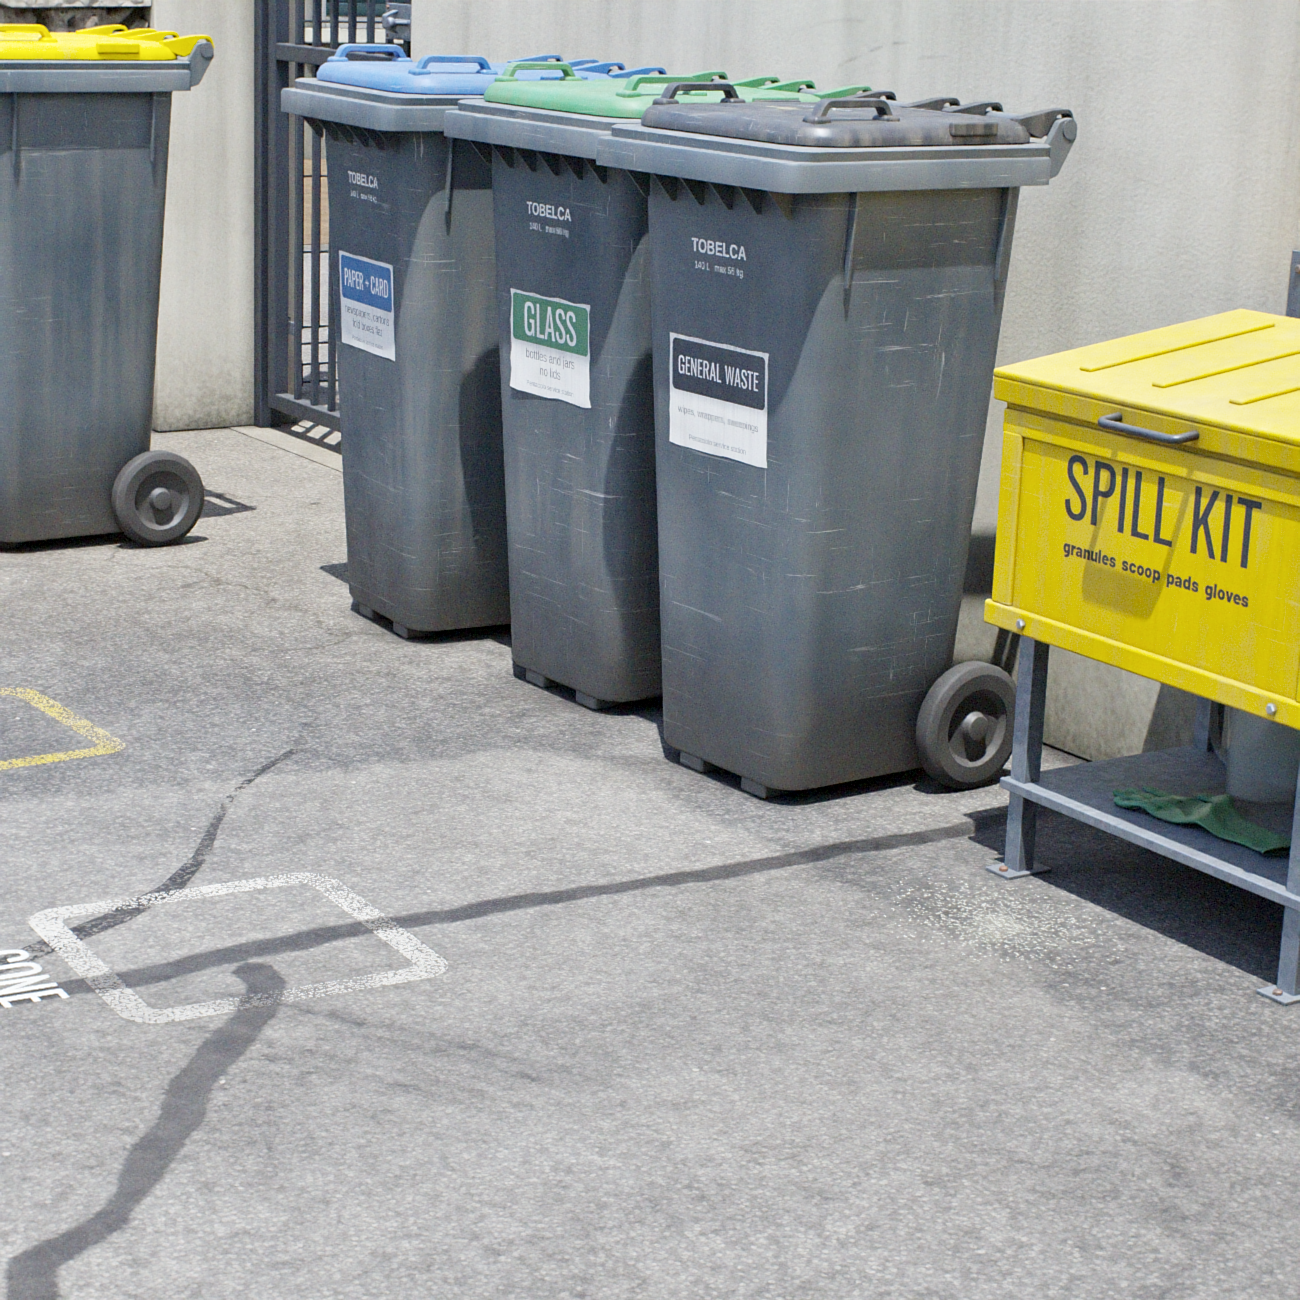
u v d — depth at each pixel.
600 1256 2.739
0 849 3.858
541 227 4.527
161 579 5.456
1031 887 3.857
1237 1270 2.758
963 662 4.698
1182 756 4.031
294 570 5.572
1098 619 3.659
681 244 4.126
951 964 3.556
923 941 3.634
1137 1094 3.173
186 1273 2.674
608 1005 3.378
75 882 3.738
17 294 5.460
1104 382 3.634
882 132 3.897
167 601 5.283
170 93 5.544
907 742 4.266
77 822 3.984
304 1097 3.083
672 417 4.214
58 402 5.575
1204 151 4.096
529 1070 3.178
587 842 3.978
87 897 3.683
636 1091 3.131
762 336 4.004
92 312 5.563
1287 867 3.558
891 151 3.893
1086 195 4.319
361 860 3.867
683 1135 3.021
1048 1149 3.020
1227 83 4.042
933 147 3.942
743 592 4.140
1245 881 3.511
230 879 3.771
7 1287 2.634
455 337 4.872
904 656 4.211
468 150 4.780
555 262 4.509
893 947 3.608
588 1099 3.105
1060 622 3.724
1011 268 4.486
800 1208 2.858
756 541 4.094
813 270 3.914
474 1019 3.320
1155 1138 3.058
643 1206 2.849
